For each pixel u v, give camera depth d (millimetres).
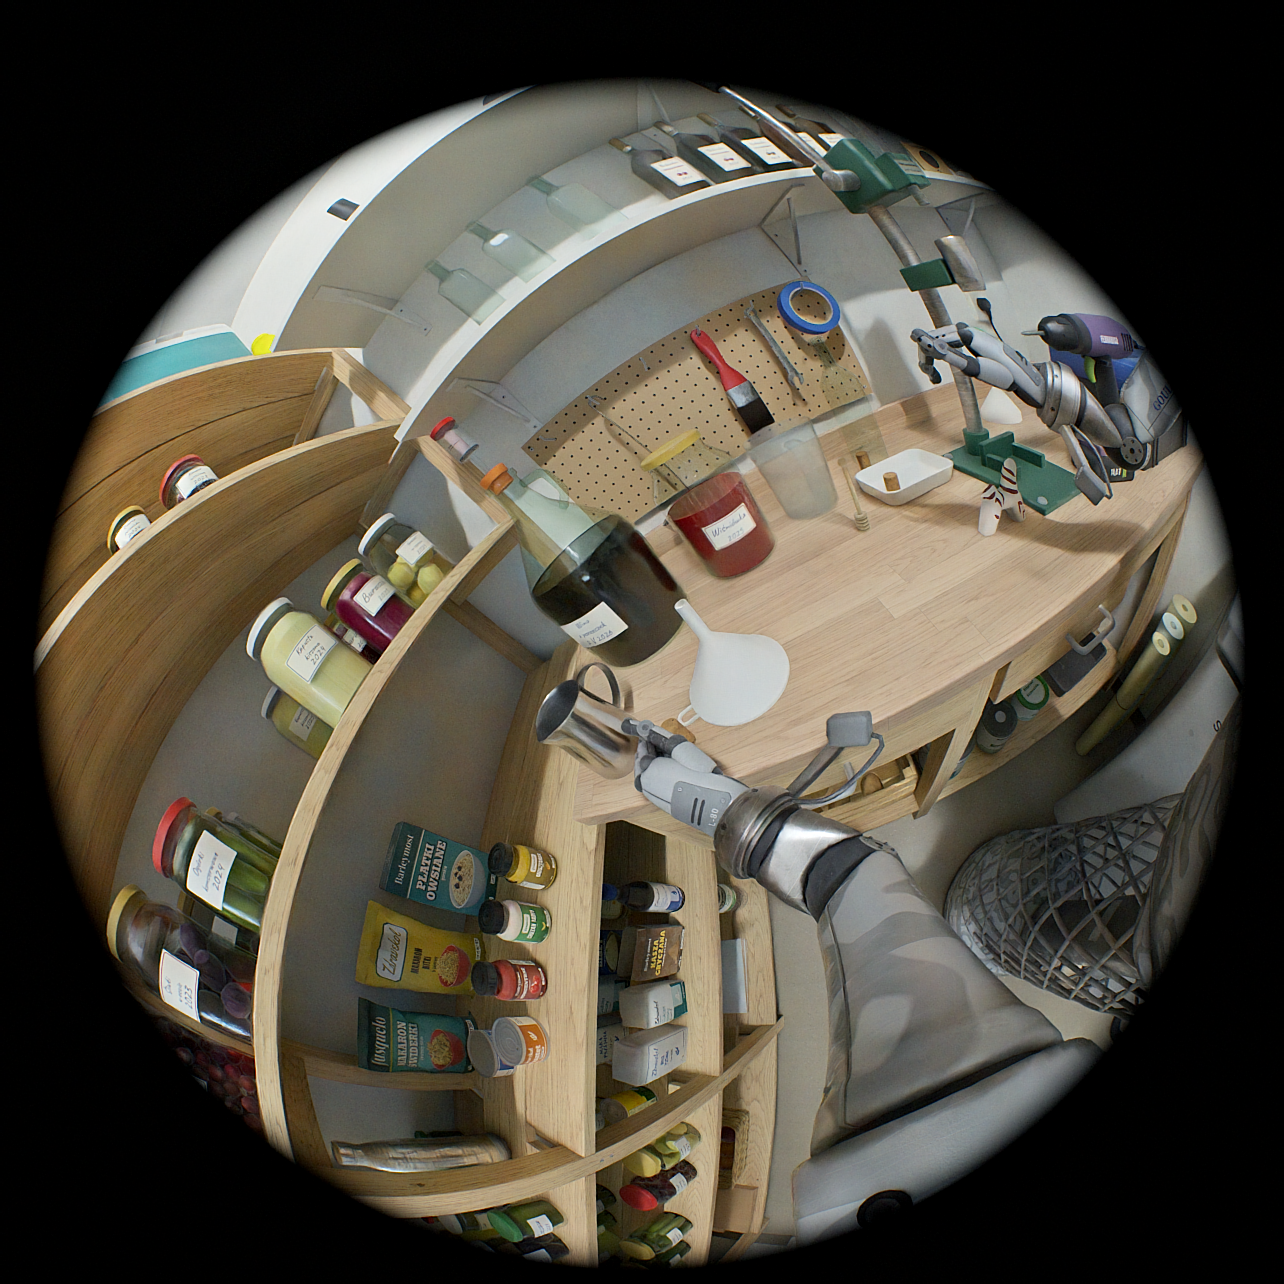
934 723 244
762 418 419
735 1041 468
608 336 353
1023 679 194
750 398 393
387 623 312
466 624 777
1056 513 121
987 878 336
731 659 299
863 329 265
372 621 300
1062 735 382
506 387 413
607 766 348
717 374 395
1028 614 141
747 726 303
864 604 285
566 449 509
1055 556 122
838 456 477
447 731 631
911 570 260
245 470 119
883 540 307
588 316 319
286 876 103
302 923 198
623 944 449
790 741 263
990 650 164
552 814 479
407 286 176
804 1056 369
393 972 228
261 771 257
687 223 122
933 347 78
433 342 304
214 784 167
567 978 270
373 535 357
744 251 190
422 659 645
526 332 287
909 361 281
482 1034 215
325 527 395
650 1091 261
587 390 424
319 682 218
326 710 227
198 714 169
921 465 310
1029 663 175
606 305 303
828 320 246
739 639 310
